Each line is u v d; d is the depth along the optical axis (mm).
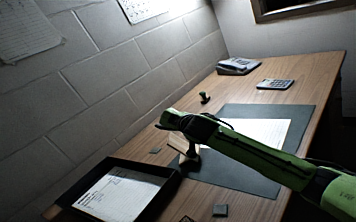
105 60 1009
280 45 1566
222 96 1245
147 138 1087
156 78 1242
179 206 685
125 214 709
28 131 803
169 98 1327
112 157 939
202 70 1554
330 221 1179
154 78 1231
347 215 294
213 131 526
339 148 1576
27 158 805
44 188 852
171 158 899
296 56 1431
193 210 658
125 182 842
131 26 1101
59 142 883
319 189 430
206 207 654
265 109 1005
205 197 686
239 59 1542
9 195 772
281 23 1466
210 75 1583
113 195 800
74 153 929
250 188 665
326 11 1309
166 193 722
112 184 853
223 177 732
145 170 875
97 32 973
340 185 341
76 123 928
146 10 1162
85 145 962
